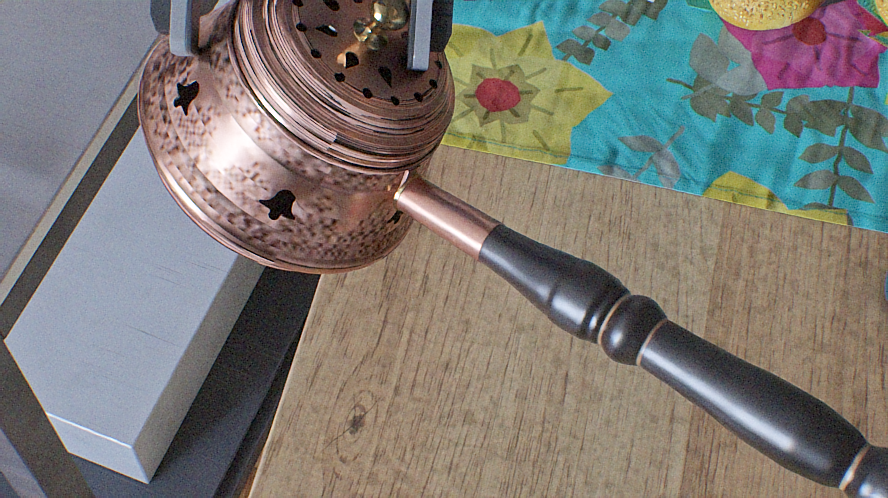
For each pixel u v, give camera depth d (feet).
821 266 2.339
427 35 1.389
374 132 1.392
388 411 2.176
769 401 1.266
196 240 4.434
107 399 4.142
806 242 2.362
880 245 2.364
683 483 2.131
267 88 1.368
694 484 2.131
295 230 1.446
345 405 2.179
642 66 2.541
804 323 2.282
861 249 2.359
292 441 2.145
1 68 2.518
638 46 2.564
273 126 1.384
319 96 1.365
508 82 2.511
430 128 1.446
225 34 1.420
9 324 2.394
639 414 2.188
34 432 2.655
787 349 2.256
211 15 1.485
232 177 1.416
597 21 2.592
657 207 2.388
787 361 2.245
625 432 2.171
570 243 2.345
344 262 1.501
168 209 4.490
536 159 2.427
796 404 1.261
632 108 2.491
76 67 2.525
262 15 1.392
